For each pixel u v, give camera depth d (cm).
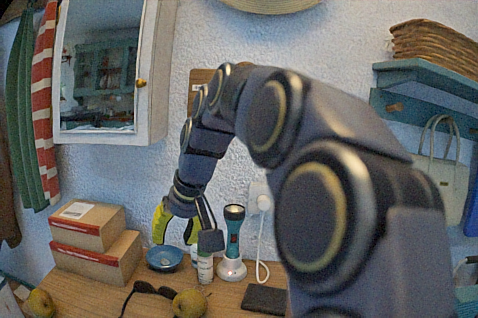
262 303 63.8
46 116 59.5
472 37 61.0
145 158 74.6
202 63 66.2
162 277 70.8
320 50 65.6
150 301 61.0
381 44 64.4
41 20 55.9
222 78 19.9
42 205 71.4
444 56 45.0
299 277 8.6
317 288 7.8
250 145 13.4
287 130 10.5
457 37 42.4
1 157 64.2
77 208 67.1
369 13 61.3
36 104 60.2
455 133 70.5
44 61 53.5
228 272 73.4
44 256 87.2
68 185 76.5
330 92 10.6
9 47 57.0
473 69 45.2
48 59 54.6
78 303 53.3
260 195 75.5
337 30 63.5
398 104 61.3
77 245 61.3
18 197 77.9
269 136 11.4
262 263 81.8
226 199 79.2
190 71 64.8
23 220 81.4
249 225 82.2
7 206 69.6
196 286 69.6
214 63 66.3
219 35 63.7
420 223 7.4
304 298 8.7
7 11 49.0
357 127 9.0
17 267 90.6
